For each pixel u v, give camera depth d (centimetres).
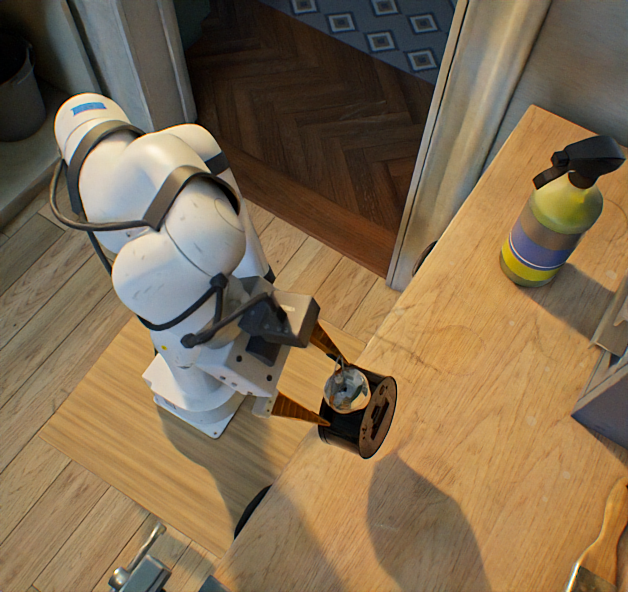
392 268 180.4
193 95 226.9
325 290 190.0
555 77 104.3
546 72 104.6
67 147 63.1
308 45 238.3
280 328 52.8
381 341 87.2
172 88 200.4
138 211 57.1
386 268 192.8
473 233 95.3
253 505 86.8
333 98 225.9
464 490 77.9
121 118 64.9
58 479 164.7
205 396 94.1
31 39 198.7
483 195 98.5
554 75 104.2
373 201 205.0
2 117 192.3
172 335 77.5
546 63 103.3
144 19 173.3
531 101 110.8
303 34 241.1
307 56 235.6
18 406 173.8
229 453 98.2
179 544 157.3
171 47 187.4
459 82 115.1
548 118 105.8
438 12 245.6
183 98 206.1
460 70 112.9
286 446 98.6
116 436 99.5
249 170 210.4
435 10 246.1
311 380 103.6
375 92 227.1
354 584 73.1
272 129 219.3
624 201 97.8
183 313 53.4
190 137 73.7
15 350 181.6
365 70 232.2
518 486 78.1
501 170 100.8
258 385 59.9
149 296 52.4
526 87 109.2
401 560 74.3
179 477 96.5
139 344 106.8
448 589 72.8
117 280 52.9
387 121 220.7
